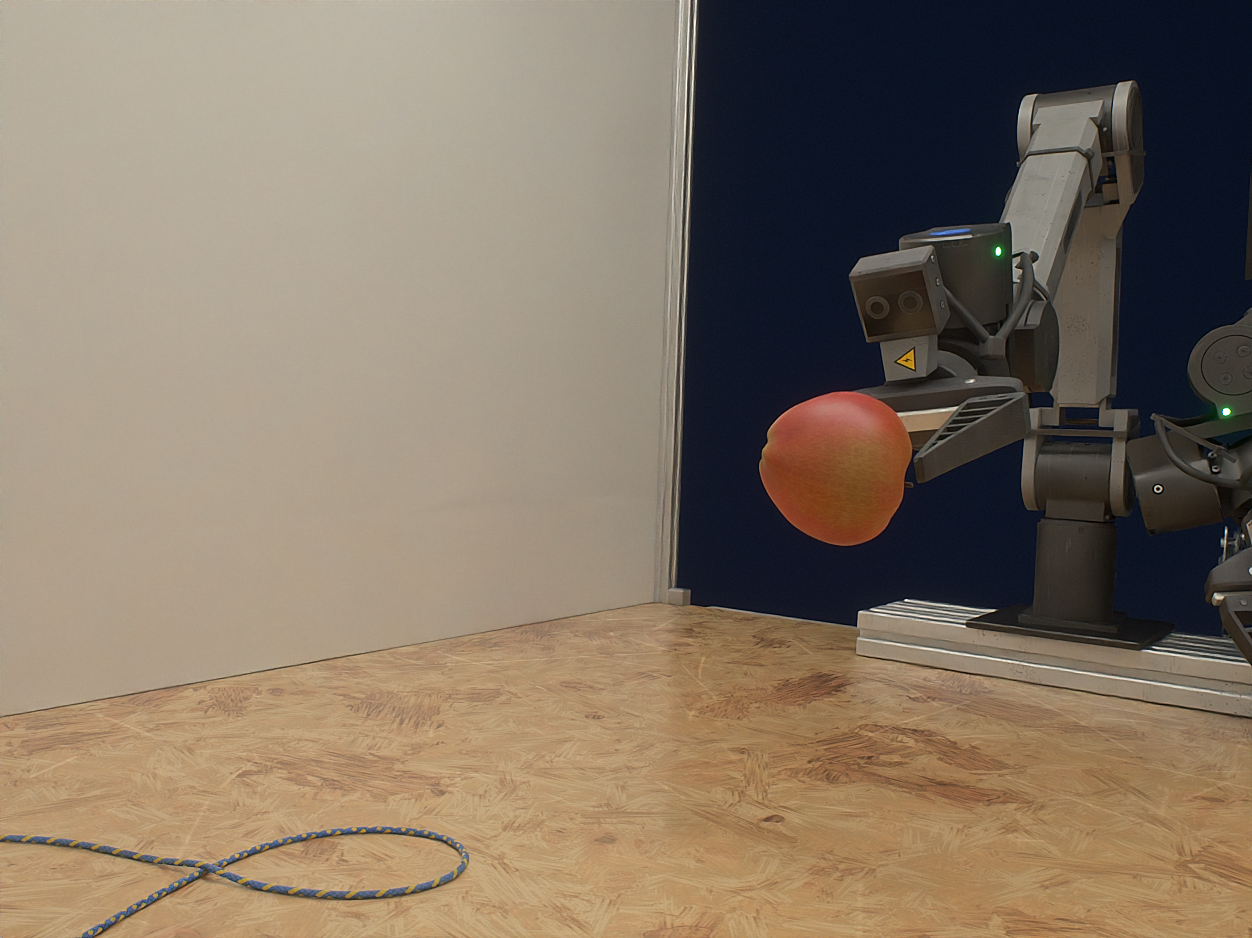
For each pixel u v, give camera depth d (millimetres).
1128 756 720
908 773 666
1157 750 737
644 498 1271
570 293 1147
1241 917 477
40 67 713
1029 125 893
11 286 706
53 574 737
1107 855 544
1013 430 548
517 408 1092
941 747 725
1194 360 814
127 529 776
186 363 806
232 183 828
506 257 1068
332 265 905
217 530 833
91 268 746
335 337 911
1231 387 804
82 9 733
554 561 1149
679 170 1267
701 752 694
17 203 706
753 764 673
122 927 430
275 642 879
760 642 1070
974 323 635
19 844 508
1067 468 940
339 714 752
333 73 896
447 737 706
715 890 485
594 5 1154
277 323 866
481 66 1028
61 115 725
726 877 500
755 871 508
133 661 785
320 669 885
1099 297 923
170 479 800
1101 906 483
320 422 903
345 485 927
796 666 965
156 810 558
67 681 748
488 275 1050
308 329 889
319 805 573
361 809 570
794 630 1144
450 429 1020
